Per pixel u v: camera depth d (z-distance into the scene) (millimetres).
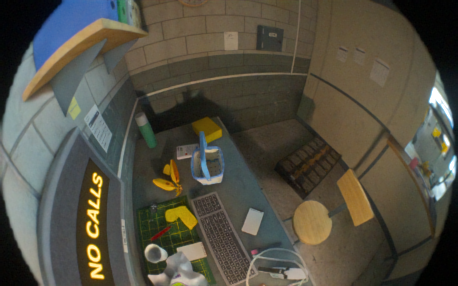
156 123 1504
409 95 389
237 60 1303
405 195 609
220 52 1179
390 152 833
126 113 860
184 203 653
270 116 2129
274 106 2000
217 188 711
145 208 624
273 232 555
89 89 386
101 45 182
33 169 89
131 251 434
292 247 499
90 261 142
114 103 667
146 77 1084
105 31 121
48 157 156
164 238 533
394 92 578
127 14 211
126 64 891
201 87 1410
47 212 84
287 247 502
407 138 562
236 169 786
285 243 515
